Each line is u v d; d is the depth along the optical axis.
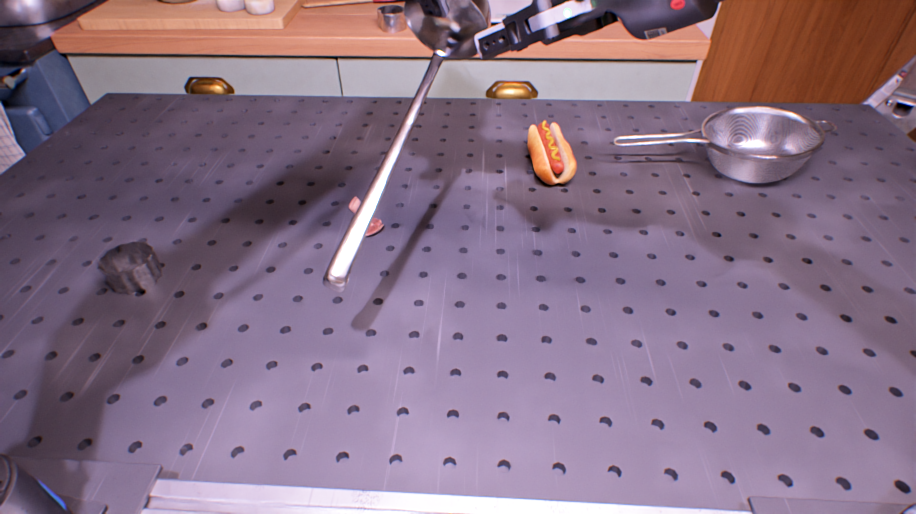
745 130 0.960
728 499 0.459
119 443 0.505
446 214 0.777
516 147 0.923
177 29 1.106
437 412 0.527
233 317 0.627
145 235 0.747
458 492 0.466
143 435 0.511
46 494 0.377
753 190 0.815
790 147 0.917
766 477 0.473
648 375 0.558
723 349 0.583
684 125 0.977
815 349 0.581
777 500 0.412
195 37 1.080
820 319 0.614
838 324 0.608
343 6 1.219
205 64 1.131
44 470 0.437
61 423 0.522
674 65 1.073
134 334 0.609
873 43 1.793
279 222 0.767
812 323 0.610
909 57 1.805
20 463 0.442
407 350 0.586
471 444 0.500
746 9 1.746
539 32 0.346
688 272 0.677
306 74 1.132
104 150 0.931
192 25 1.099
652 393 0.541
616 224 0.754
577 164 0.878
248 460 0.491
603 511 0.413
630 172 0.858
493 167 0.874
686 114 1.011
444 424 0.517
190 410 0.532
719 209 0.779
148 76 1.157
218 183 0.857
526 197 0.808
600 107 1.037
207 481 0.436
